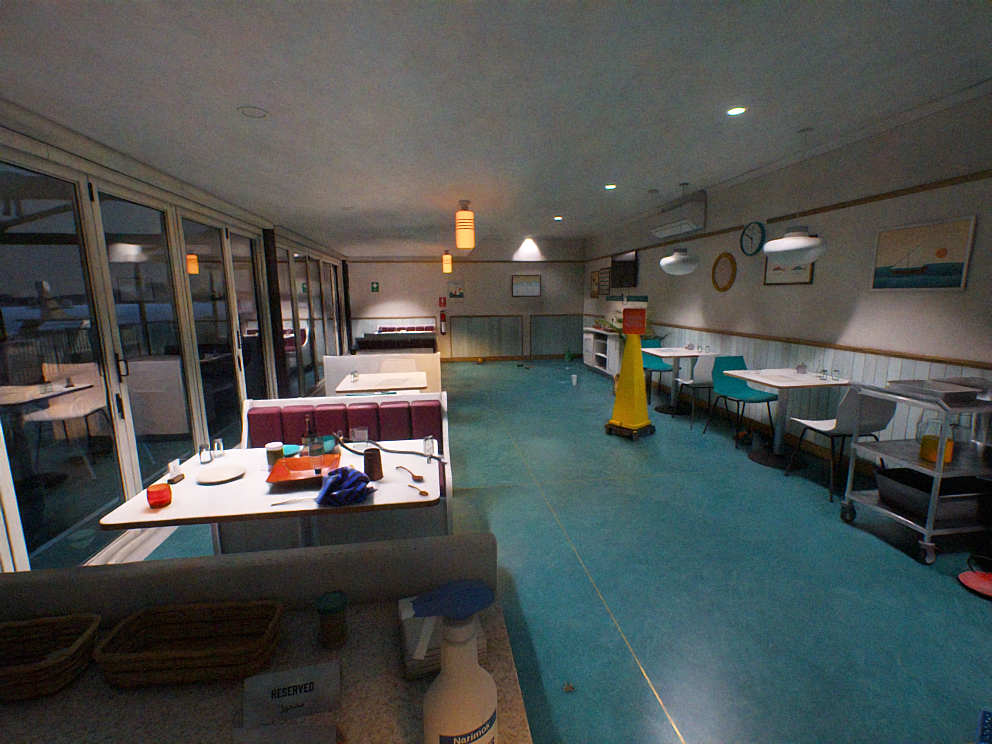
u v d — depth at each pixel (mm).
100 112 1971
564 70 1645
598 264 9213
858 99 2972
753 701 1643
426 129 2217
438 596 466
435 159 2709
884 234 3403
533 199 6009
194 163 2736
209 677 661
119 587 768
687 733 1526
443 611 466
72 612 764
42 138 2082
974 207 2846
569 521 2954
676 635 1963
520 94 1839
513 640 1945
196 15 1300
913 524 2471
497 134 2297
